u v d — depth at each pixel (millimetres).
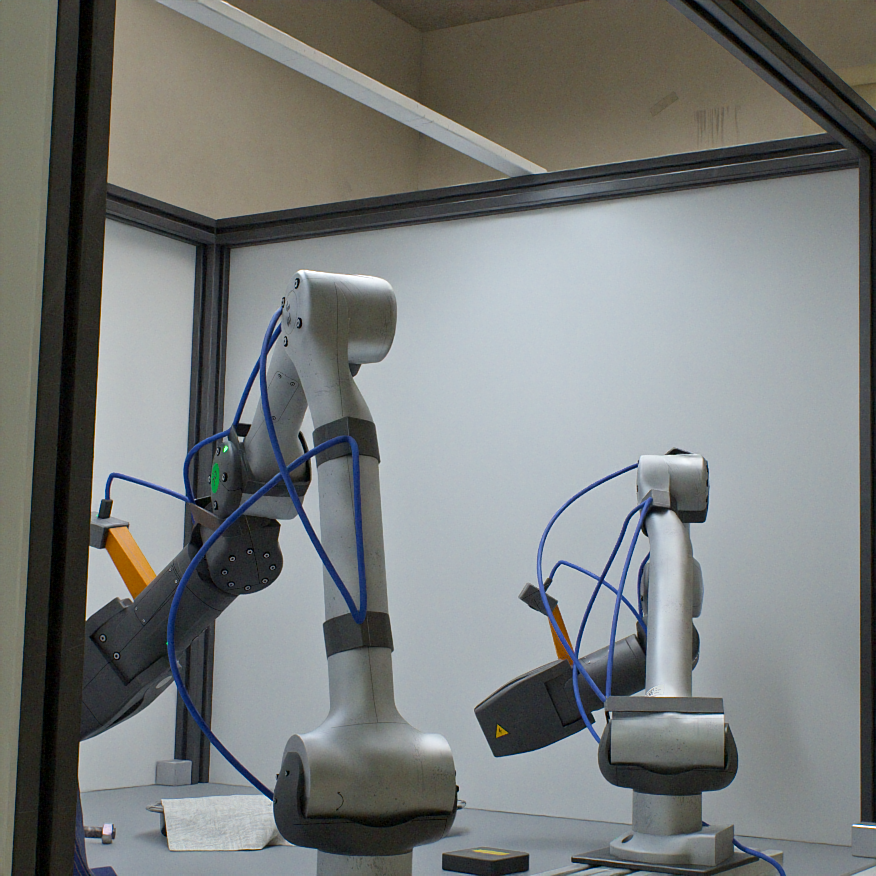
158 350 2464
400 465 2342
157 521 2449
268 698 2425
